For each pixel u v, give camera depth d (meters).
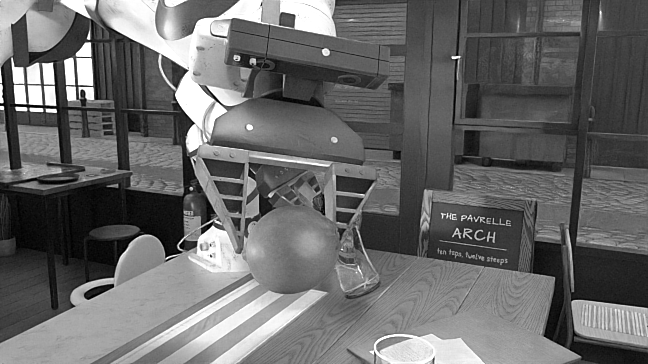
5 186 3.370
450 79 2.954
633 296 2.776
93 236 3.426
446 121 3.000
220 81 0.519
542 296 1.135
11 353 1.062
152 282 1.421
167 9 0.544
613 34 2.625
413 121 3.106
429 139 3.055
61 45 0.830
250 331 0.968
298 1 0.503
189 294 1.349
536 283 1.204
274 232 0.397
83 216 4.294
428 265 1.308
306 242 0.395
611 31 2.626
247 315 1.030
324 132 0.479
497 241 2.572
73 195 4.301
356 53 0.440
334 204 0.454
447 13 2.904
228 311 1.046
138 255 2.539
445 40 2.932
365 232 3.342
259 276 0.408
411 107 3.098
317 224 0.402
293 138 0.467
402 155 3.172
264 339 0.940
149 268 2.620
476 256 2.607
